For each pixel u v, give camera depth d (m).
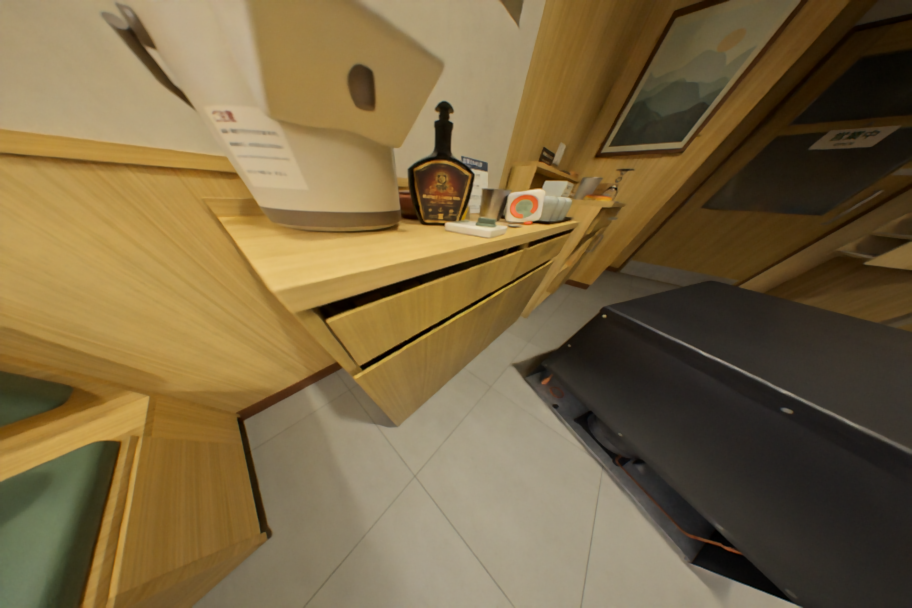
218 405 0.558
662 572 0.430
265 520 0.462
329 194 0.228
